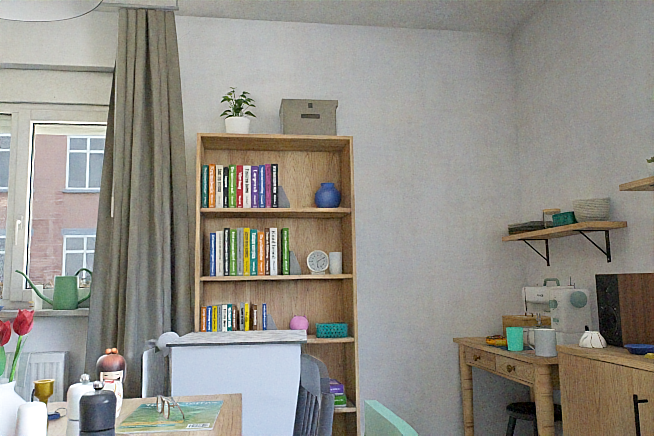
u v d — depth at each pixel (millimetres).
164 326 2705
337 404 2767
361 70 3298
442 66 3383
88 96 3100
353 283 2813
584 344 2050
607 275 2107
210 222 3017
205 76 3147
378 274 3165
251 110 3165
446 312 3201
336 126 3232
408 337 3149
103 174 2771
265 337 1908
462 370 3008
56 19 1111
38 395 1048
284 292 3034
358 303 3127
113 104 2837
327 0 3028
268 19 3231
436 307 3195
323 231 3109
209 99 3134
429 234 3242
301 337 1882
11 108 3052
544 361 2207
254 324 2756
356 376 2759
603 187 2601
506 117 3409
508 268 3293
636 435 1655
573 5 2835
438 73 3374
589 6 2704
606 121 2579
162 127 2789
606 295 2120
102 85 3119
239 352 1784
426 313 3182
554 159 3009
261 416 1764
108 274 2708
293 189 3111
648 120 2312
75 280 2809
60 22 3056
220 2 3026
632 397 1735
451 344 3183
